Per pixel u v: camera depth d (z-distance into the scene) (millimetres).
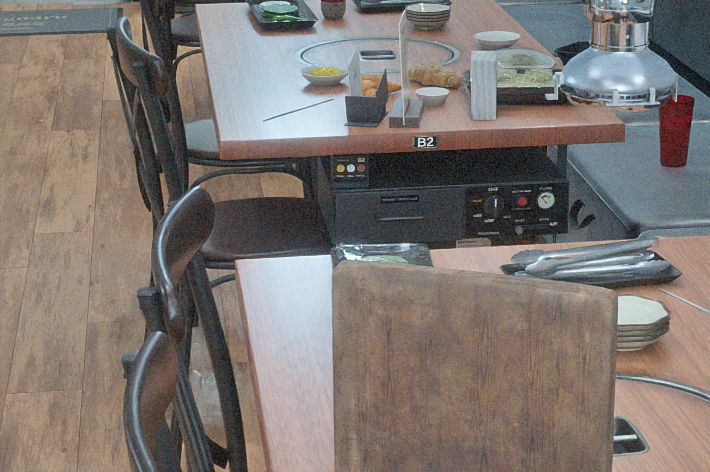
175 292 2182
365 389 1546
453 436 1530
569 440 1491
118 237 5224
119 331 4493
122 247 5135
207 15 4670
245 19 4612
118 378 4199
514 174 3681
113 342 4421
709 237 2847
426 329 1507
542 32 5720
